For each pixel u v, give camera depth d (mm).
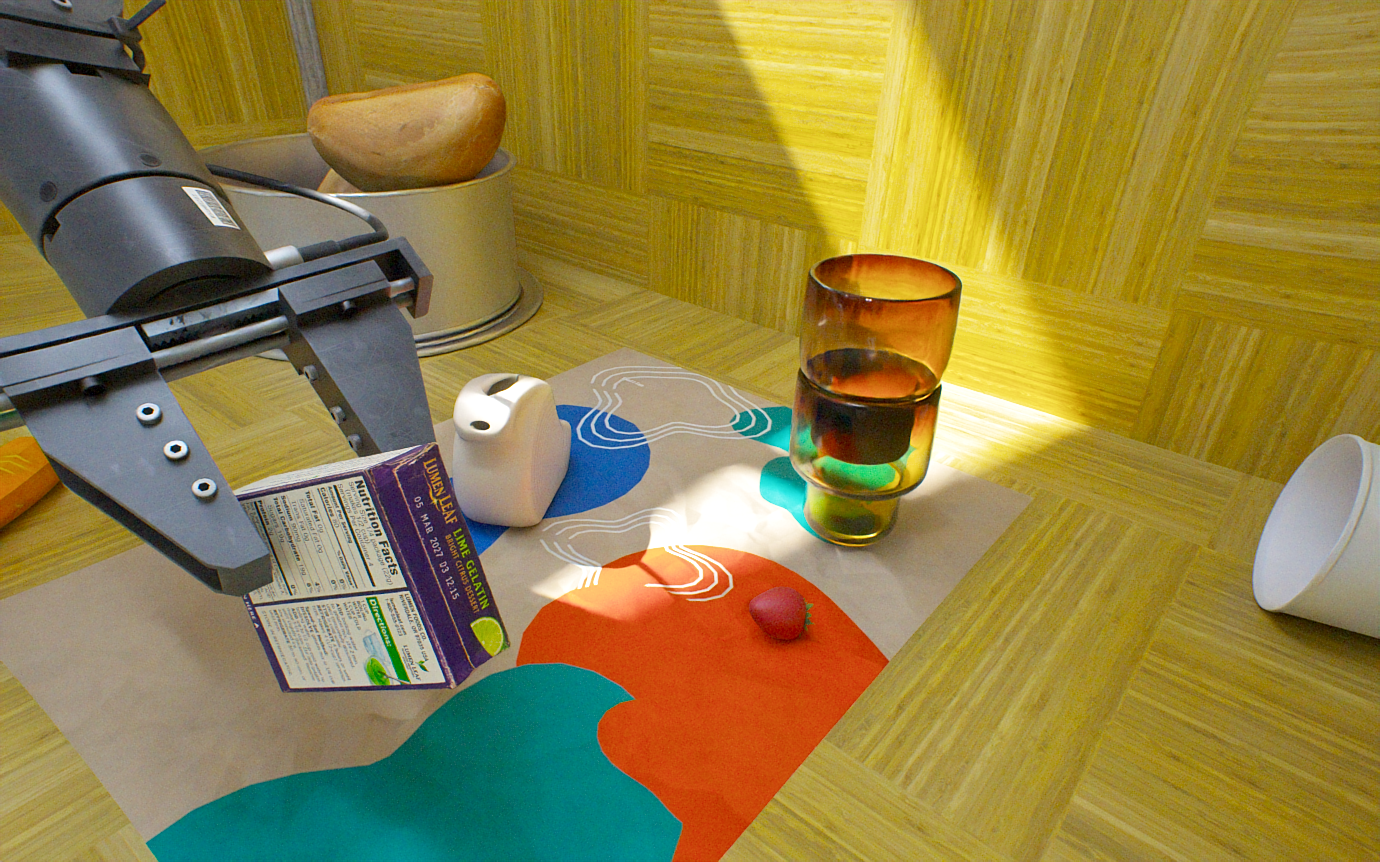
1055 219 550
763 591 419
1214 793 328
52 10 295
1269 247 486
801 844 301
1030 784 326
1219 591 433
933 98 571
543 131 820
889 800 318
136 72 302
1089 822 314
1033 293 576
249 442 534
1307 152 463
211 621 391
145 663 368
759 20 631
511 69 817
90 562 428
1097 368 567
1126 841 308
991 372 615
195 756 327
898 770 330
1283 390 507
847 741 341
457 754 329
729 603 410
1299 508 444
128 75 301
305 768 323
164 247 268
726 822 307
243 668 366
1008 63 534
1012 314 590
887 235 628
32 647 377
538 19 771
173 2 908
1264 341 503
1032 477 523
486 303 700
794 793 319
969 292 604
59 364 249
